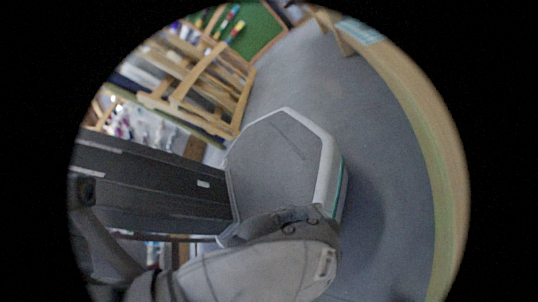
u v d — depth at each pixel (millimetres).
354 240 325
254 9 619
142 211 166
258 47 1368
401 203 239
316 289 59
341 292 307
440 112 63
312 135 218
